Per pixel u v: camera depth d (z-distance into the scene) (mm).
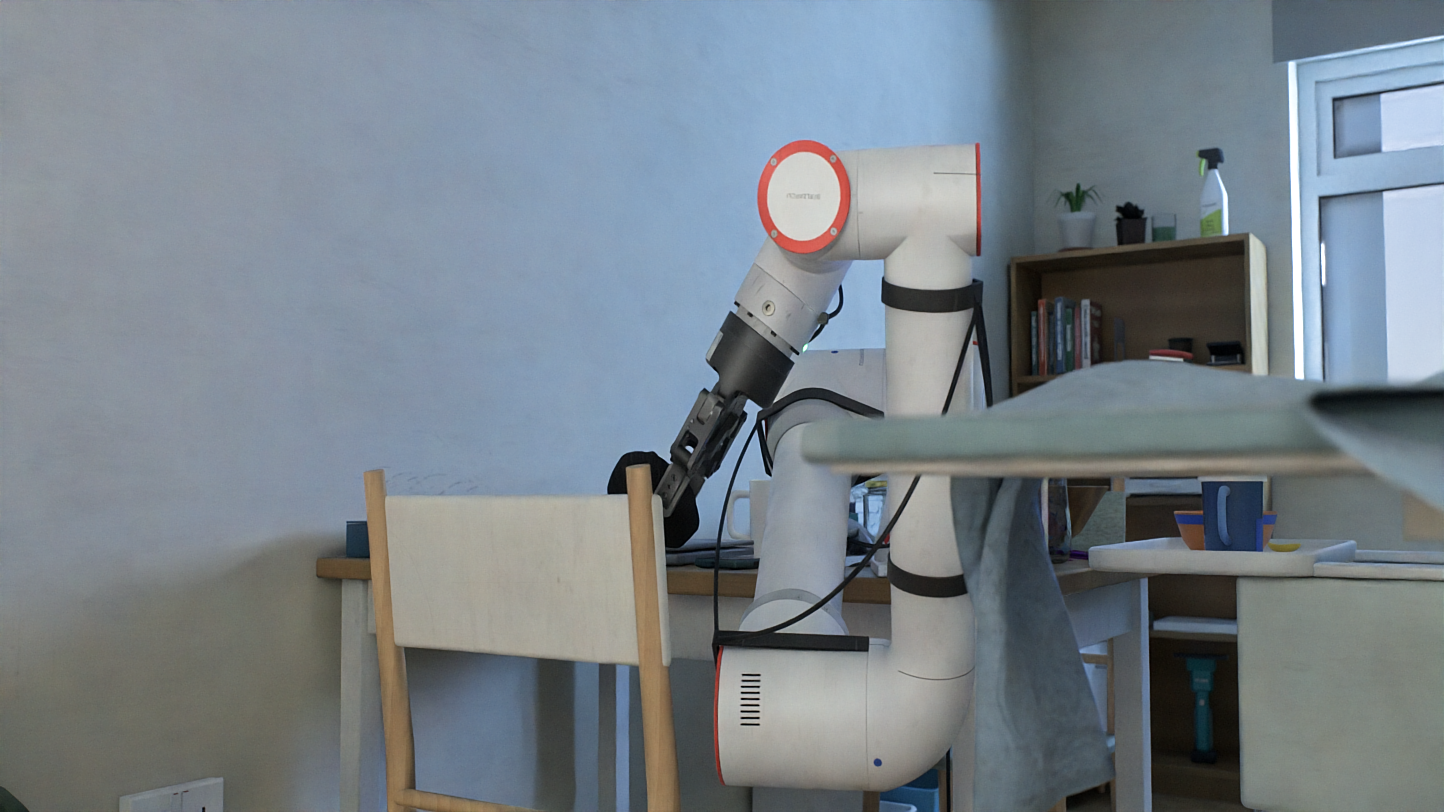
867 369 1539
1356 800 1393
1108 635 1886
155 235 1805
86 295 1718
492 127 2391
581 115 2615
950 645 1170
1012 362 4623
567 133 2576
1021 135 4835
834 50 3564
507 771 2382
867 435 519
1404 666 1372
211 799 1826
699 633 1670
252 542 1927
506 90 2427
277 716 1957
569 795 2530
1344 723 1401
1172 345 4550
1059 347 4636
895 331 1128
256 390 1940
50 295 1676
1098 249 4470
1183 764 4306
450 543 1311
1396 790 1373
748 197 3157
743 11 3160
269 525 1954
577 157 2600
